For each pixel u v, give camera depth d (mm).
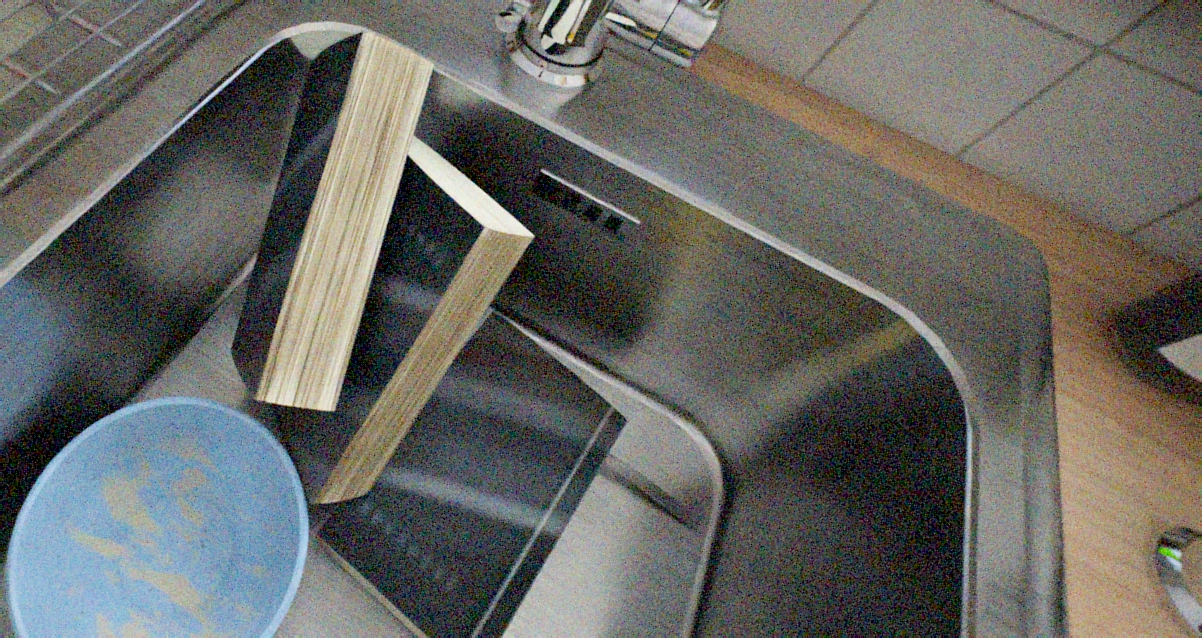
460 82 388
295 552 344
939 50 384
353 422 339
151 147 328
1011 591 270
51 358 334
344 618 384
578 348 495
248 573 374
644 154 375
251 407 442
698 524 444
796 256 354
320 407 315
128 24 377
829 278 352
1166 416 333
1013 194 409
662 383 474
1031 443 309
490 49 404
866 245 363
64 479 353
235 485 397
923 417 338
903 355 350
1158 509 304
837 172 391
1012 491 295
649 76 413
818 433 397
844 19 398
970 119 401
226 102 368
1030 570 276
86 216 306
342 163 312
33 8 373
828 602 328
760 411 434
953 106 400
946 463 312
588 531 432
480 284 322
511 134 394
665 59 355
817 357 388
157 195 350
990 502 290
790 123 407
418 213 333
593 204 397
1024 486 297
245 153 416
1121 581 282
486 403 419
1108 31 340
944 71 390
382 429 346
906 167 407
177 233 388
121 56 336
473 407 416
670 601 416
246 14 388
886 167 400
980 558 276
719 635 386
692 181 369
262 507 388
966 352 333
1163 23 328
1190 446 326
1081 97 365
